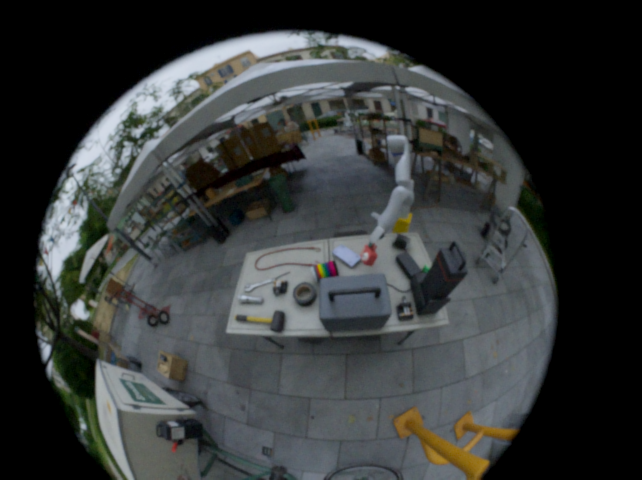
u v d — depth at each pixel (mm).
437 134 763
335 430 1022
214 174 3012
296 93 1789
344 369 1265
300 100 1996
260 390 1377
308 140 5453
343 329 686
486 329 848
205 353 1756
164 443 485
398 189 492
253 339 1657
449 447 238
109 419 285
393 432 848
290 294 899
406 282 721
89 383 1975
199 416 1367
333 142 4386
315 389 1254
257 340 1639
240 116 2343
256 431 1173
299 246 1049
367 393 1105
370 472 689
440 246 1441
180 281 2686
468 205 1507
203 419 1339
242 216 2874
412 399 936
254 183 1915
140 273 4227
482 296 995
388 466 612
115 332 3378
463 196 1620
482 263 1114
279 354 1502
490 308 894
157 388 1002
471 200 1520
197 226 3682
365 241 912
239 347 1661
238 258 2352
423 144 1016
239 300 950
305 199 2596
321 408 1157
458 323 1040
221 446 1131
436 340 1078
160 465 331
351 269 855
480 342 839
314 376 1312
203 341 1849
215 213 3637
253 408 1302
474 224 1342
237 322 921
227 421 1281
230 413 1322
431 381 938
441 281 418
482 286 1031
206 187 3251
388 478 577
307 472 846
